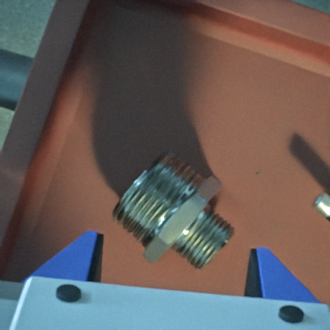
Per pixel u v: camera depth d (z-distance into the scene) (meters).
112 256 0.339
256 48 0.343
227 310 0.208
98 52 0.345
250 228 0.339
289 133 0.341
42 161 0.338
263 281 0.258
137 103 0.343
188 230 0.311
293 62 0.343
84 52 0.343
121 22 0.346
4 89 0.329
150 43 0.345
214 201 0.340
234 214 0.339
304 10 0.323
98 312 0.202
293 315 0.205
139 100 0.343
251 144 0.341
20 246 0.338
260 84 0.343
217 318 0.204
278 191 0.340
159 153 0.341
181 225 0.305
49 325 0.195
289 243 0.338
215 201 0.340
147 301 0.208
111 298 0.208
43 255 0.339
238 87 0.343
